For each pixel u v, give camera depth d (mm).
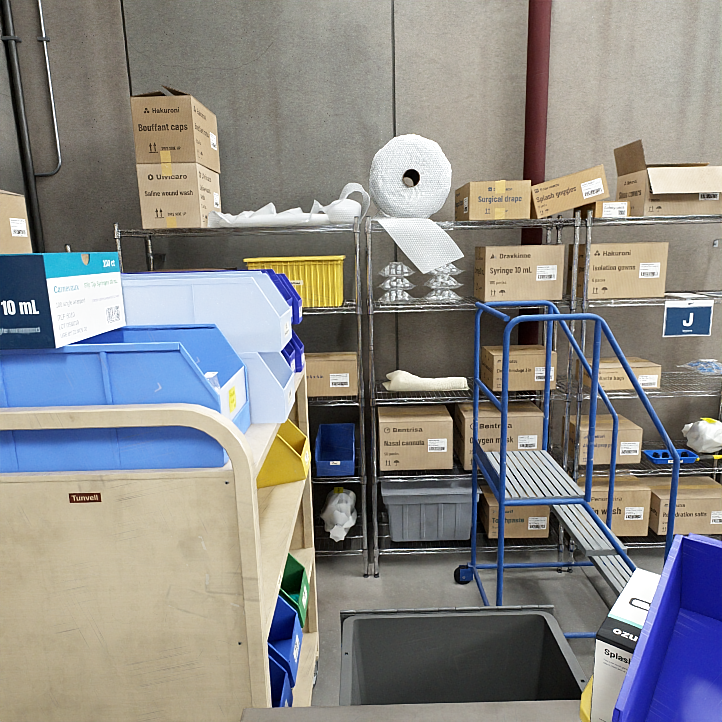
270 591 1293
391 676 1439
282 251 3378
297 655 1581
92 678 1163
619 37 3144
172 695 1172
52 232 3350
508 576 3091
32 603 1127
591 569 3137
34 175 3265
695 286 3432
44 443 1097
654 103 3216
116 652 1151
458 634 1425
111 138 3243
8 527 1093
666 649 658
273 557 1441
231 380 1199
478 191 2705
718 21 3130
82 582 1118
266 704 1162
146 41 3138
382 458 3048
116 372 1069
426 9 3111
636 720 559
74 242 3362
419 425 3010
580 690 1174
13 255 987
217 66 3166
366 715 913
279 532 1569
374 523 3050
